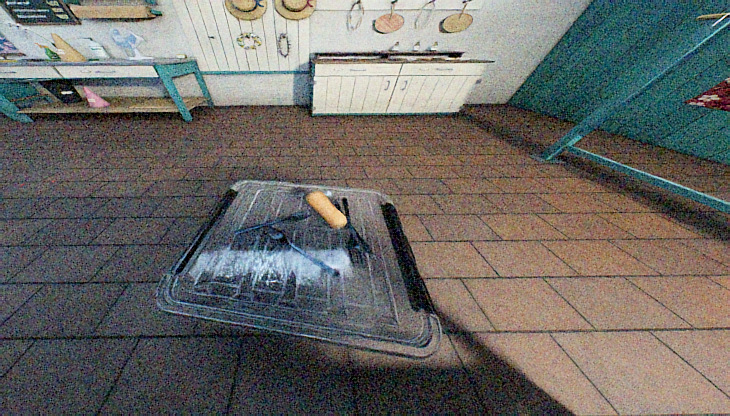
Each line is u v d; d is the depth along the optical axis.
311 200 0.511
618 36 1.499
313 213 0.494
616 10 1.507
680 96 1.258
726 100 0.670
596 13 1.609
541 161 1.159
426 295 0.336
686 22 1.234
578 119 1.725
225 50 1.867
